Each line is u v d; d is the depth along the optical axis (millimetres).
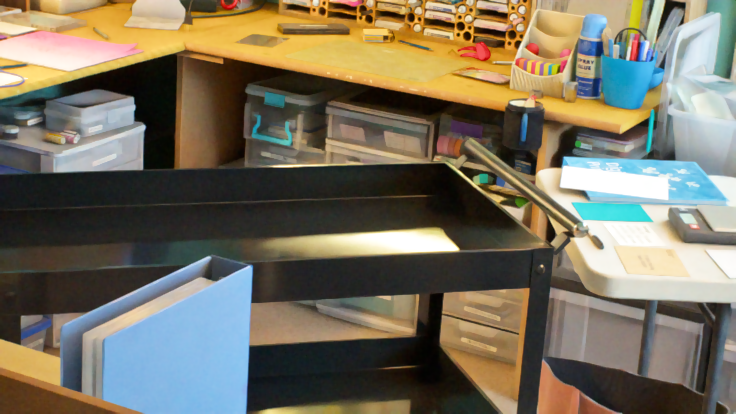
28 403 1197
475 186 2729
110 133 4077
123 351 1401
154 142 4792
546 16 3877
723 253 2860
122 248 2504
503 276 2431
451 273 2402
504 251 2418
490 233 2683
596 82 3769
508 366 4117
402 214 2764
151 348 1440
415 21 4332
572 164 3299
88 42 4000
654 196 3138
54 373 1992
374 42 4253
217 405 1568
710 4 4060
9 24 4124
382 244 2604
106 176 2681
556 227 3044
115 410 1151
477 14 4256
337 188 2820
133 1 4564
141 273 2247
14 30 4058
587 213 3041
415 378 2932
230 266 1584
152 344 1440
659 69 3959
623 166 3310
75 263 2425
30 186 2646
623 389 3328
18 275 2190
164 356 1463
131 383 1423
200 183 2737
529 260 2437
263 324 4283
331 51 4104
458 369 2851
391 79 3847
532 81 3797
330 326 4300
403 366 2978
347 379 2907
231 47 4076
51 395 1178
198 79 4327
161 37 4136
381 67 3962
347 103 4194
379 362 2960
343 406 2795
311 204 2785
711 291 2732
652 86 3902
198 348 1513
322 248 2566
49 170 3891
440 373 2942
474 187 2725
